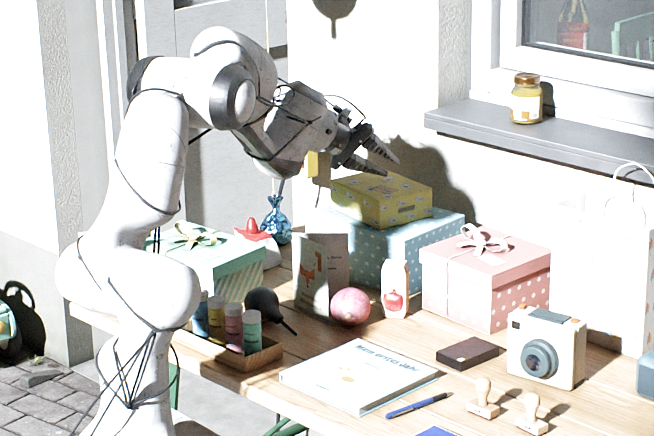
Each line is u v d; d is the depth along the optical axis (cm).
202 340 252.1
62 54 398.9
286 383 241.3
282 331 262.1
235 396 406.1
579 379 238.2
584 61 277.2
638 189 260.9
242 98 225.3
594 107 275.8
